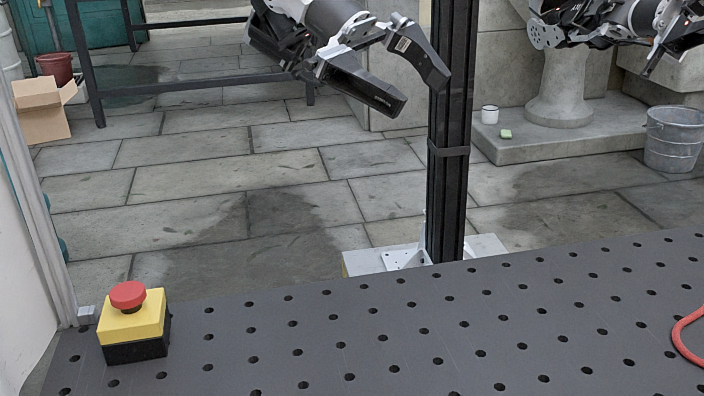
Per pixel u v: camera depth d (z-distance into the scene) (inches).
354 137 124.80
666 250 33.66
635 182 102.58
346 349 27.36
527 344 27.26
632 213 93.29
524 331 28.05
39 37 193.77
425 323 28.78
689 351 26.09
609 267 32.38
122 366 26.85
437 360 26.81
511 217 93.40
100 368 26.78
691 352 26.47
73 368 26.84
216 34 216.55
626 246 34.15
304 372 26.15
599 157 112.08
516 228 90.43
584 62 112.88
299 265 83.53
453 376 25.66
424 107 126.52
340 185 105.21
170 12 258.14
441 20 36.47
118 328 26.01
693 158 103.81
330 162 114.01
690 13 29.58
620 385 24.90
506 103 125.69
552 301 29.96
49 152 122.93
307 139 124.66
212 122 135.52
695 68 109.98
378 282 31.85
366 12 24.20
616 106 124.98
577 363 26.10
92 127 135.16
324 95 150.18
